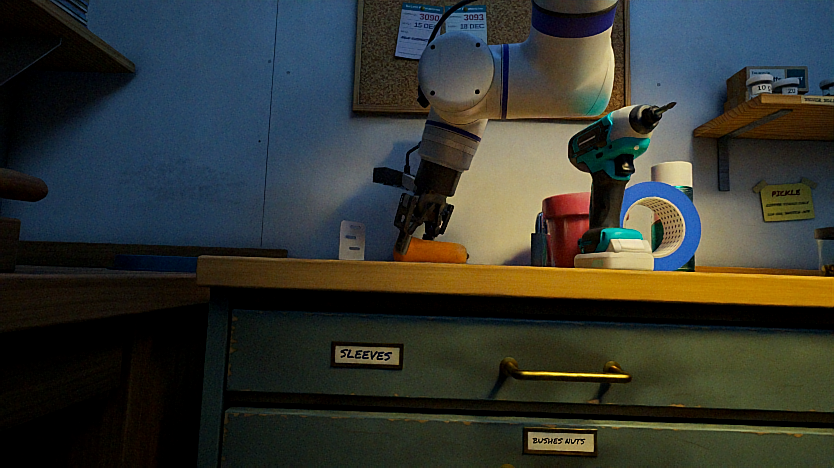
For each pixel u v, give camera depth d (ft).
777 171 3.006
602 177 1.773
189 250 2.876
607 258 1.653
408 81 3.033
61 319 1.006
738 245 2.958
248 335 1.397
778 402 1.373
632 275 1.334
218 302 1.407
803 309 1.648
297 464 1.358
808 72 3.073
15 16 2.381
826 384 1.378
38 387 1.057
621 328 1.396
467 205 2.988
